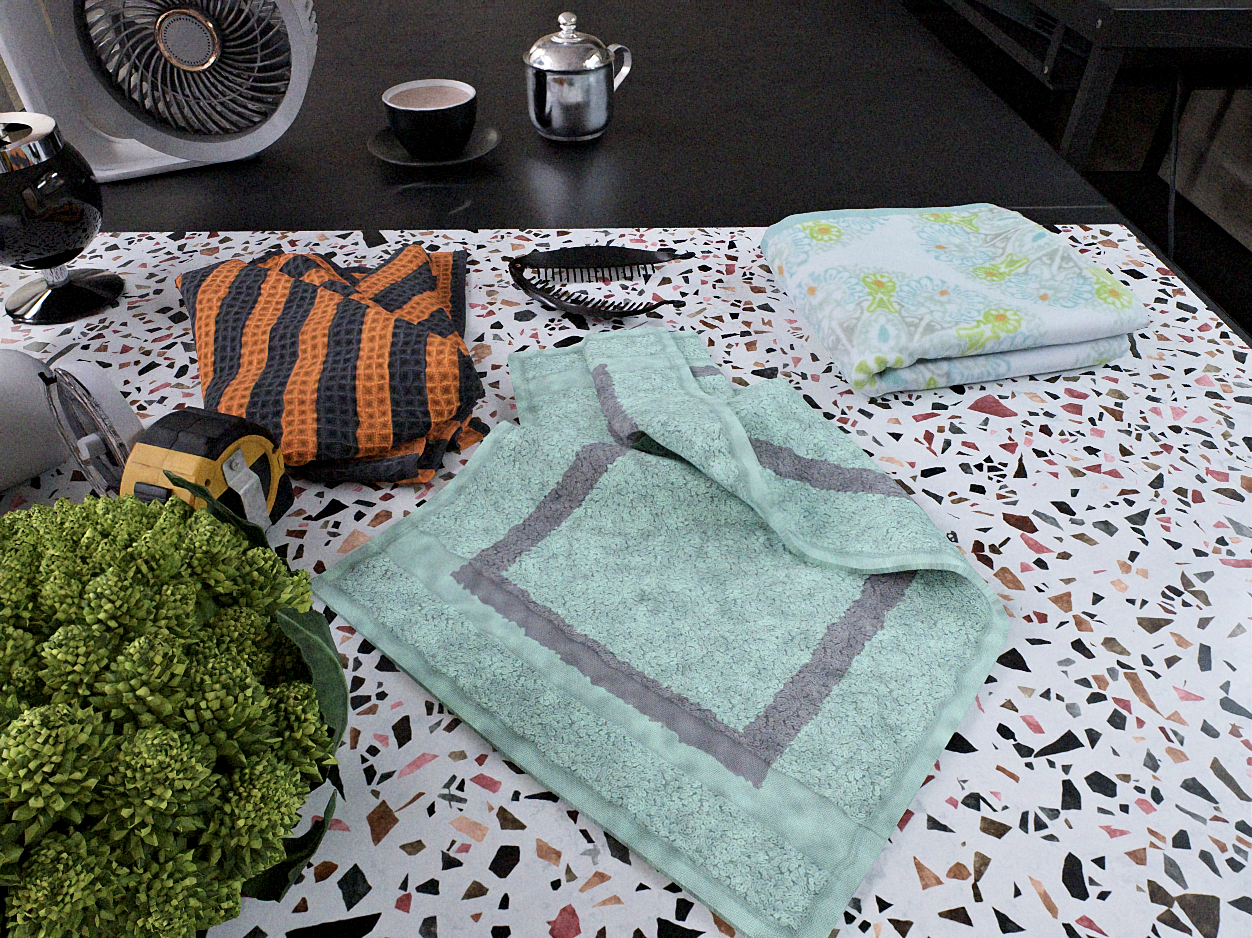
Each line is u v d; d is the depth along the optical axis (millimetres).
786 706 379
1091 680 394
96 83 753
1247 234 1617
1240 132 1632
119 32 793
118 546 275
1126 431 531
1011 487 492
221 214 761
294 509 478
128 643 254
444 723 377
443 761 363
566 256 679
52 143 574
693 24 1227
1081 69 1220
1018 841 338
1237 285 1435
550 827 342
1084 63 1241
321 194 793
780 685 387
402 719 378
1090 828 342
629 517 461
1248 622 419
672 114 952
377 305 556
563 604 422
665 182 814
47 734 216
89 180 599
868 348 536
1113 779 357
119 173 805
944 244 636
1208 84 1171
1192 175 1766
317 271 583
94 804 225
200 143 798
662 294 656
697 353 580
